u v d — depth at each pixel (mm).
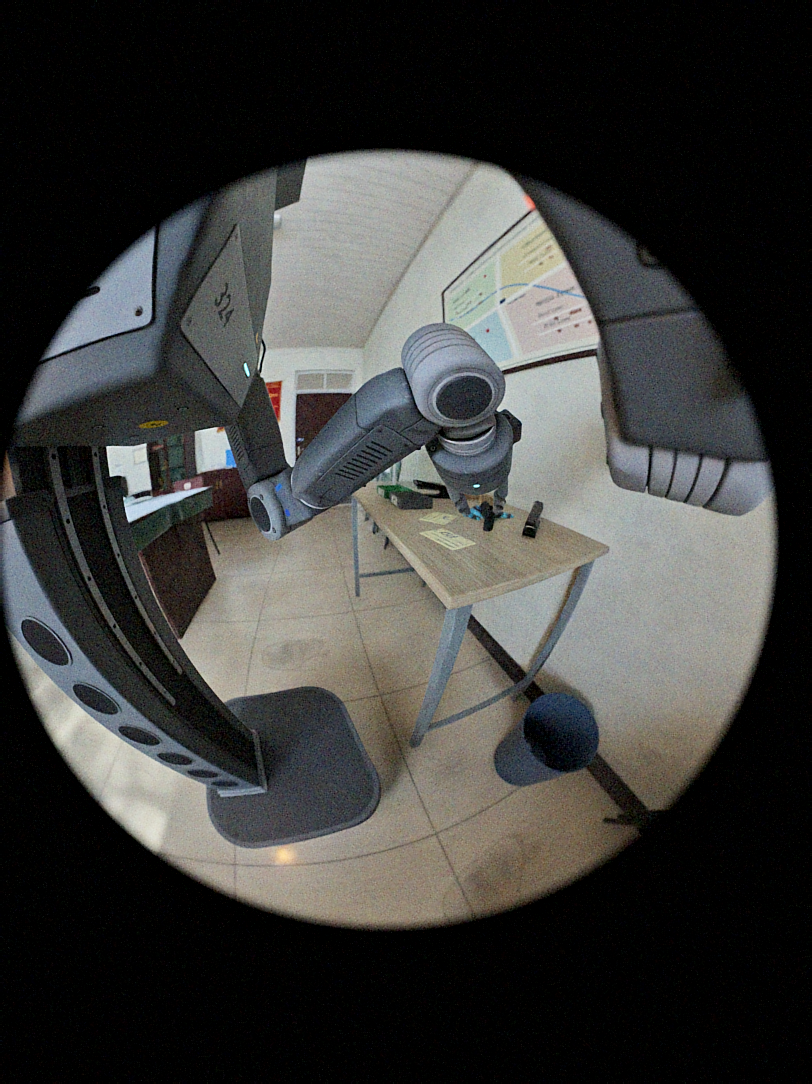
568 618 520
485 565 340
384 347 2042
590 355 331
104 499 114
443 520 564
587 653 480
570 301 289
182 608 958
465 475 212
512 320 532
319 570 1786
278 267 909
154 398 68
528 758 319
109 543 124
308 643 1054
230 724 292
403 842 246
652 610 291
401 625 1227
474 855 182
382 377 156
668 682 198
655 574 293
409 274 1118
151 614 188
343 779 315
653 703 217
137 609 158
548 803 267
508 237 296
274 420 298
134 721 95
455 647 349
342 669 919
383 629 1193
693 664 150
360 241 758
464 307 740
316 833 181
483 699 743
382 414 152
